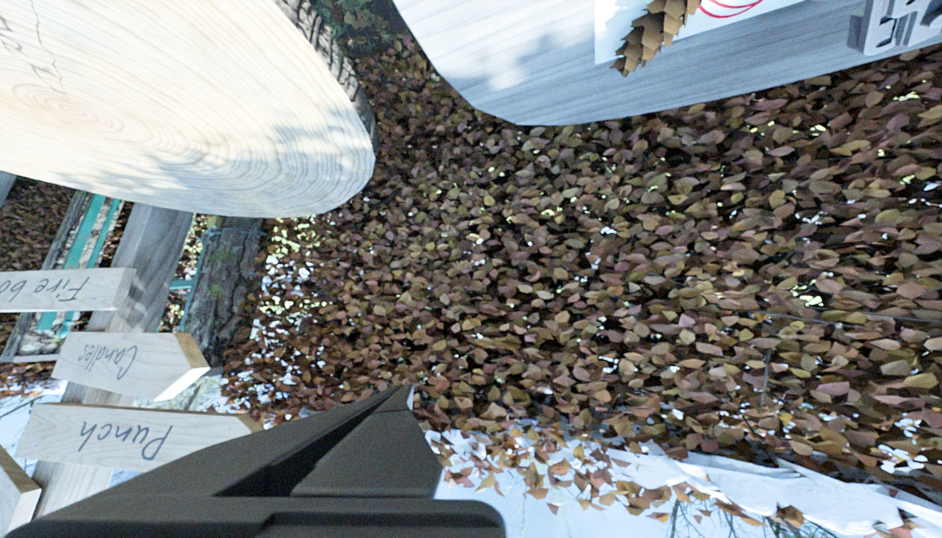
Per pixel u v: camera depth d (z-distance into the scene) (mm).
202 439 464
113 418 506
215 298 843
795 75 301
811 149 530
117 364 462
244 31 226
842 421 453
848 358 499
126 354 457
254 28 224
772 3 233
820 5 236
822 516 417
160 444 475
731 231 553
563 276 579
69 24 221
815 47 271
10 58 249
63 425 521
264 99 294
